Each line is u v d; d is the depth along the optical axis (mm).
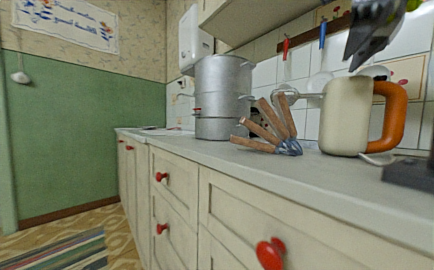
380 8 164
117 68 1492
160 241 547
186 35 1012
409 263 106
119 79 1511
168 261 489
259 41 802
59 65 1219
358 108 265
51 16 1166
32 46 1117
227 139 518
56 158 1249
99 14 1362
